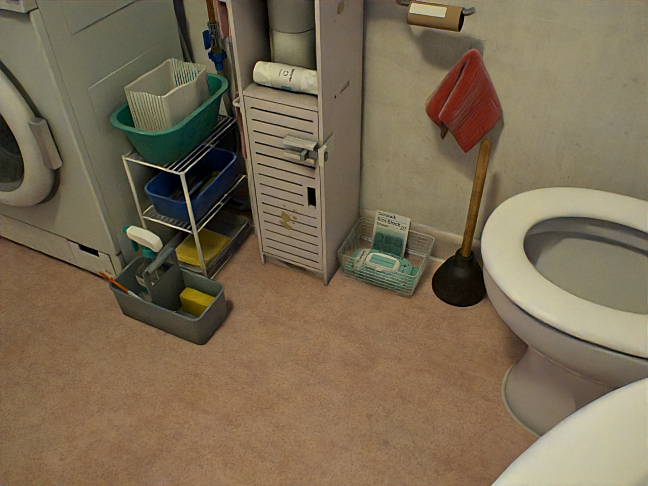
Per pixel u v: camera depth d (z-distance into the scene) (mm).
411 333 1346
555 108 1149
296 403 1215
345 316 1388
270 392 1236
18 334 1364
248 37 1147
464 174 1341
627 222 1008
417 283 1462
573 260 1118
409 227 1500
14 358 1313
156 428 1177
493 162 1287
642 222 998
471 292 1383
